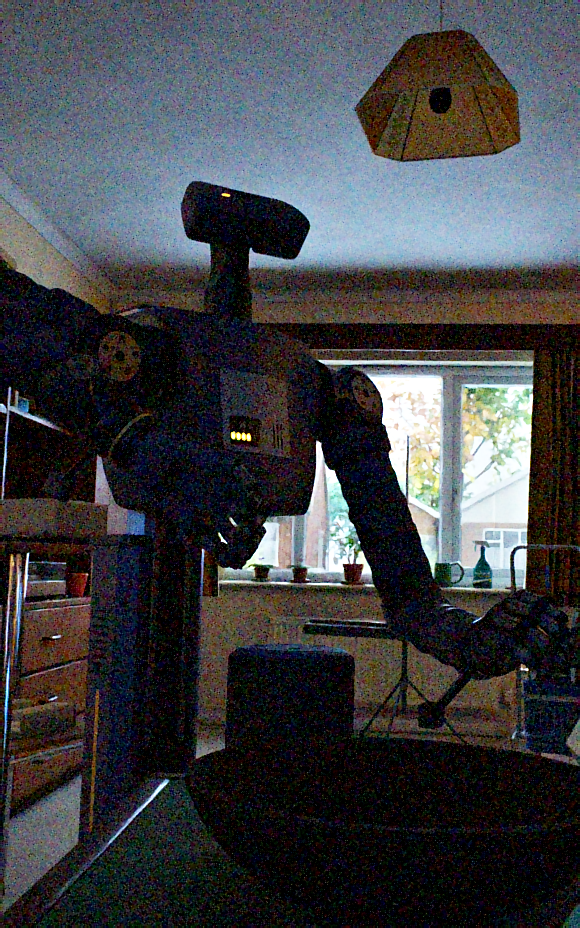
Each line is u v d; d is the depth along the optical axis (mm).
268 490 1304
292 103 3337
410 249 4812
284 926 507
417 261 4995
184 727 1413
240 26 2871
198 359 1267
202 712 5340
